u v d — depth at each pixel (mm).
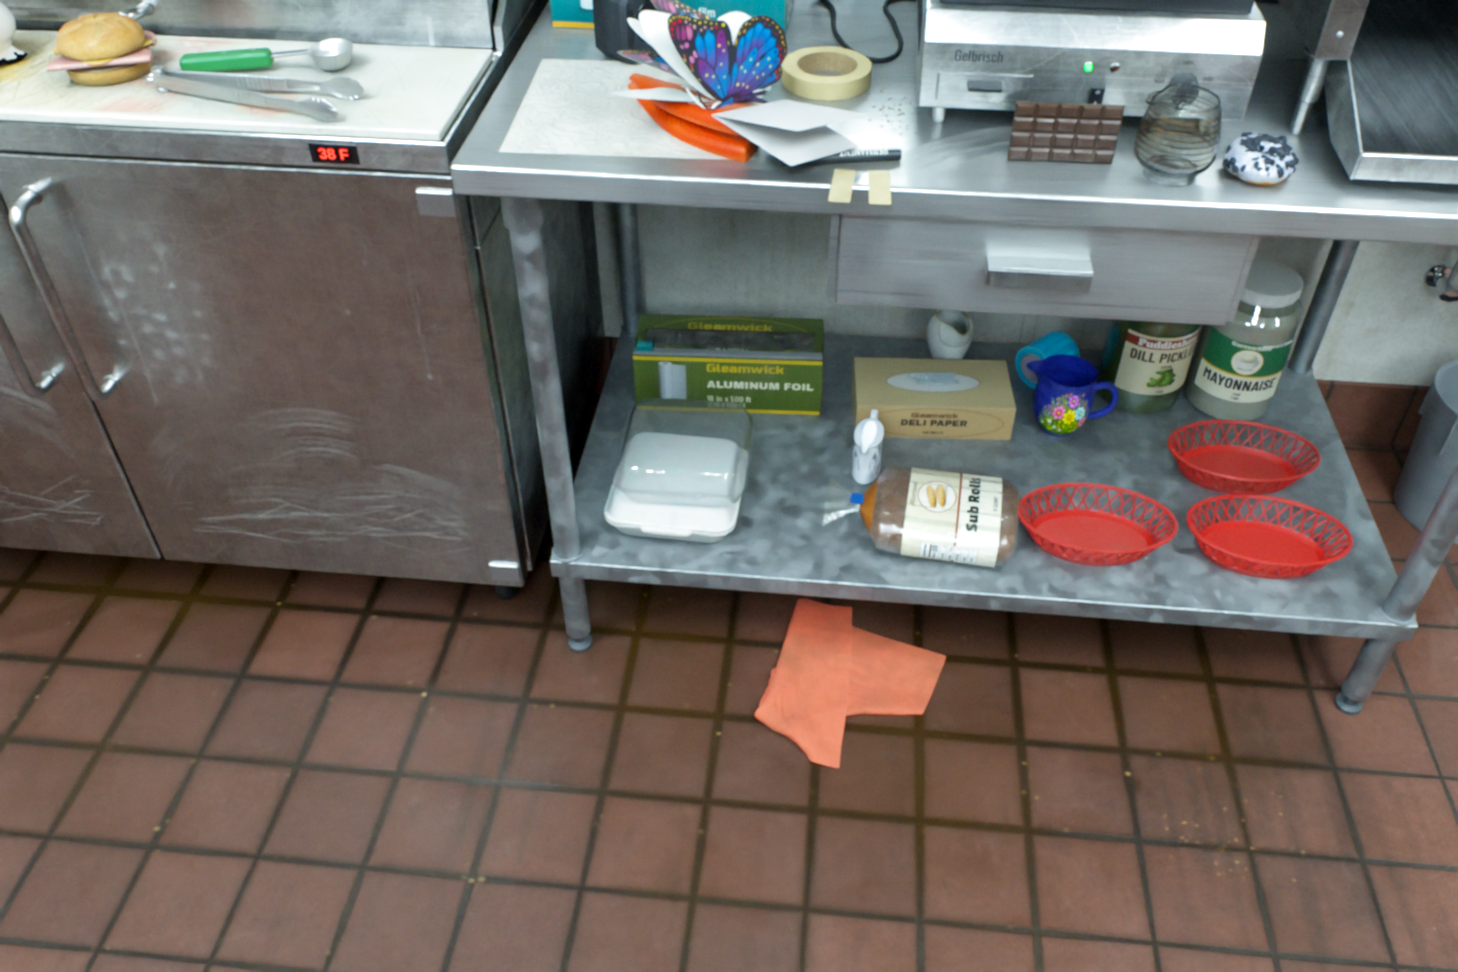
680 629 2075
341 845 1765
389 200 1503
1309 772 1858
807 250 2301
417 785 1841
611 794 1829
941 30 1389
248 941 1655
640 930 1667
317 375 1703
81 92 1505
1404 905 1694
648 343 2083
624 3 1545
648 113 1494
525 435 1890
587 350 2304
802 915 1683
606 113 1501
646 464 1945
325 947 1648
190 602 2121
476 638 2060
